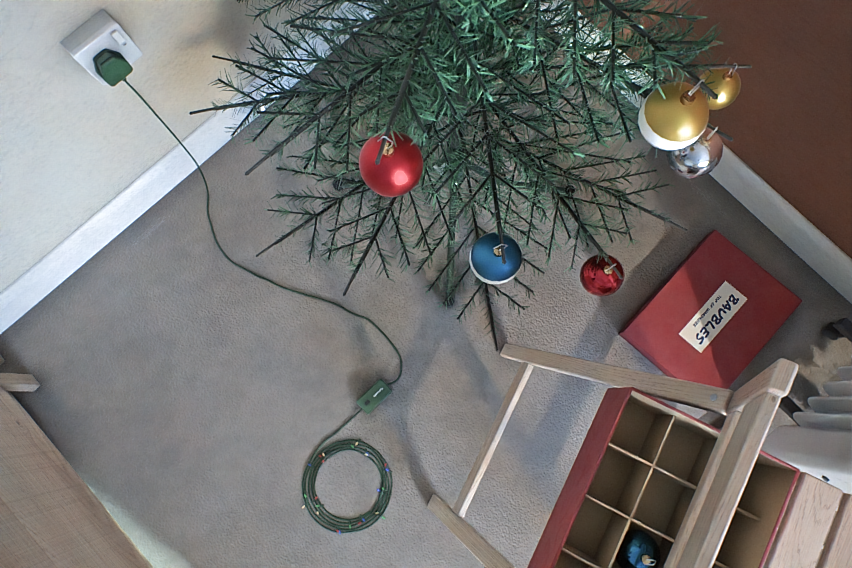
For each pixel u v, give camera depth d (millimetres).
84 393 1344
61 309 1375
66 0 900
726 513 557
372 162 527
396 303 1364
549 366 1142
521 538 1278
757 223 1378
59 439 1328
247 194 1412
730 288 1320
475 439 1312
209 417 1330
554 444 1307
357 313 1362
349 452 1312
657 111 534
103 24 943
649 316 1314
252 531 1290
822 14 940
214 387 1340
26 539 919
